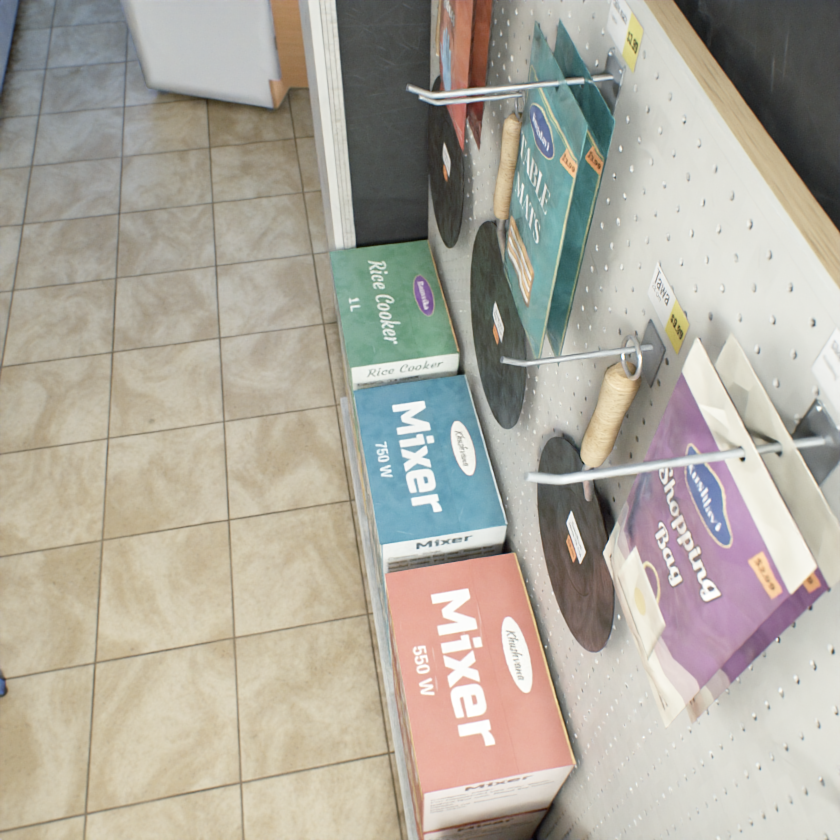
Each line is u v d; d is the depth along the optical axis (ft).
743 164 1.522
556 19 2.409
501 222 3.096
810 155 1.531
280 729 5.657
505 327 3.469
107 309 8.020
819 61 1.471
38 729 5.668
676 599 1.674
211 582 6.304
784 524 1.286
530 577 3.880
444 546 4.130
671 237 1.858
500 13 2.988
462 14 2.837
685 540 1.588
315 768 5.508
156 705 5.757
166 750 5.581
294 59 9.301
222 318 7.947
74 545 6.497
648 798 2.630
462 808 3.721
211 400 7.352
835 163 1.465
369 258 5.191
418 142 4.966
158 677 5.873
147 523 6.611
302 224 8.757
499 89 2.009
